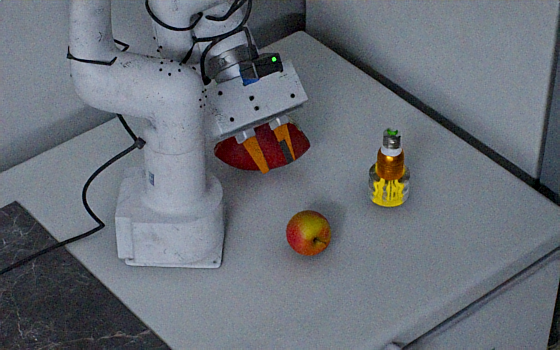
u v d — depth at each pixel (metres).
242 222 2.064
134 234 1.962
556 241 2.077
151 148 1.908
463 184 2.130
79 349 1.872
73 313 1.921
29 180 2.129
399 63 2.337
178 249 1.977
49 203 2.091
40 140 2.304
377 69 2.390
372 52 2.381
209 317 1.923
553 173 2.152
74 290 1.954
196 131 1.894
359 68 2.428
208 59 1.990
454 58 2.223
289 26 2.559
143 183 2.009
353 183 2.130
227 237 2.040
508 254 2.020
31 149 2.301
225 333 1.901
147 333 1.896
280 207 2.089
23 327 1.901
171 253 1.981
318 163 2.164
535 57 2.078
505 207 2.092
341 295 1.956
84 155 2.174
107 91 1.867
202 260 1.996
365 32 2.374
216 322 1.916
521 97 2.138
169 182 1.931
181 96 1.850
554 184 2.160
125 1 2.272
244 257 2.010
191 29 1.944
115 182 2.128
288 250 2.021
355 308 1.937
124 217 1.956
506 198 2.107
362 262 2.004
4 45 2.155
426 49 2.267
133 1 2.283
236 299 1.948
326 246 2.000
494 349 2.130
